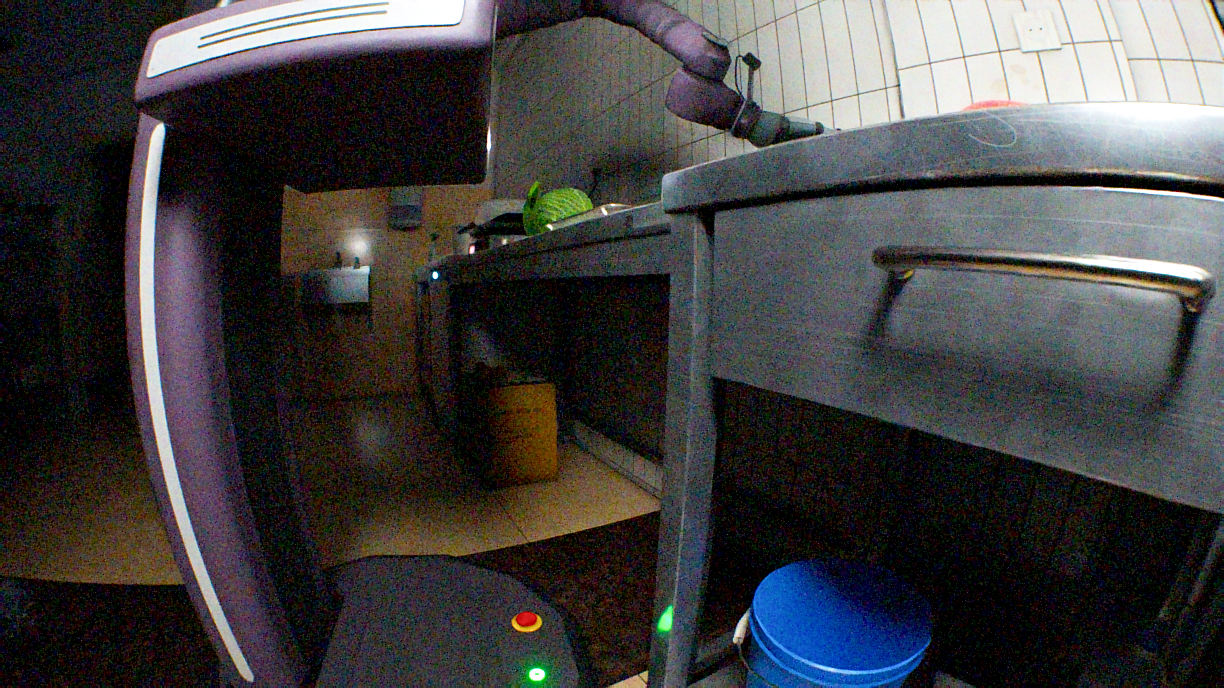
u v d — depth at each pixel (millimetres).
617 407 1897
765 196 321
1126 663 180
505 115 3048
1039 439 164
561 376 2235
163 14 1298
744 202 350
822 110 925
